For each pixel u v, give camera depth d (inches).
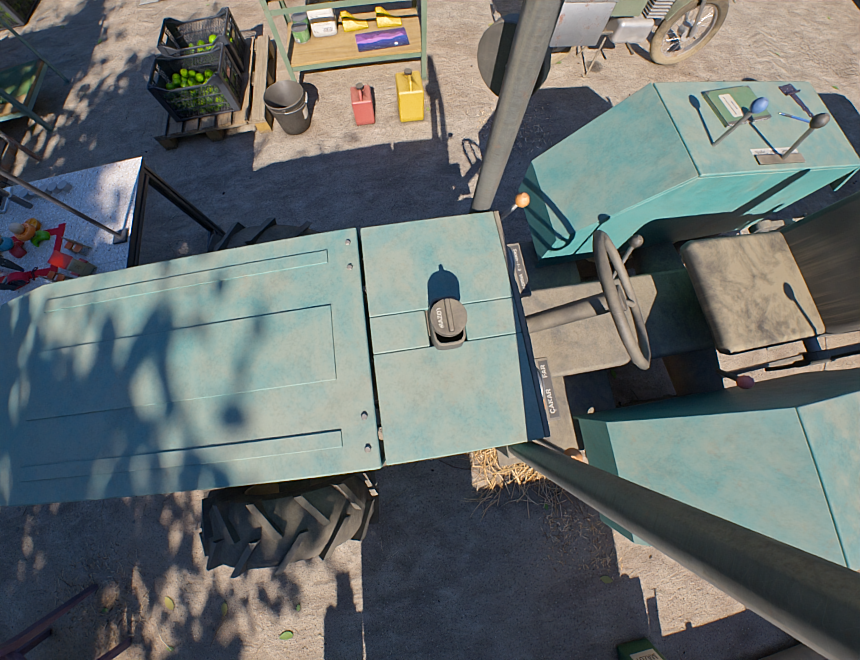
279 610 59.50
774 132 36.34
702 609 59.44
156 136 84.70
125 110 94.75
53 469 25.50
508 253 30.64
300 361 27.67
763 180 36.80
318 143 90.34
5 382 29.19
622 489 13.93
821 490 25.18
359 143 90.33
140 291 29.88
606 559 62.35
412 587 61.08
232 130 91.85
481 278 29.90
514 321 28.81
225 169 87.88
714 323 35.50
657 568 61.81
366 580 61.32
